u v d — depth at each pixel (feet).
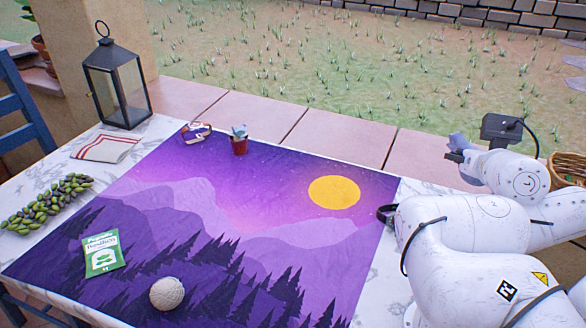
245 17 14.811
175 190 3.285
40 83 4.918
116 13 4.289
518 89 10.488
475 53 12.426
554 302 1.324
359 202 3.212
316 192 3.299
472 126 8.964
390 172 3.641
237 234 2.914
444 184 3.519
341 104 9.659
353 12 15.555
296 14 15.216
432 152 3.905
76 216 3.027
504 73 11.276
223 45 12.555
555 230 1.897
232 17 14.782
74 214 3.044
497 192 2.002
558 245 3.432
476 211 1.676
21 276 2.589
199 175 3.446
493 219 1.660
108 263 2.656
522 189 1.906
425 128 8.859
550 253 3.509
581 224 1.872
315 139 4.048
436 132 8.736
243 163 3.594
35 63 5.290
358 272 2.665
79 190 3.180
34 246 2.788
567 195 1.923
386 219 2.944
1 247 2.779
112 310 2.408
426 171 3.663
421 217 1.638
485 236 1.647
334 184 3.385
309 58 11.862
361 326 2.359
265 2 16.411
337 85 10.472
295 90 10.199
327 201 3.214
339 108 9.501
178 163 3.575
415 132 4.189
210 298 2.486
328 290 2.549
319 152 3.869
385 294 2.536
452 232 1.645
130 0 4.422
